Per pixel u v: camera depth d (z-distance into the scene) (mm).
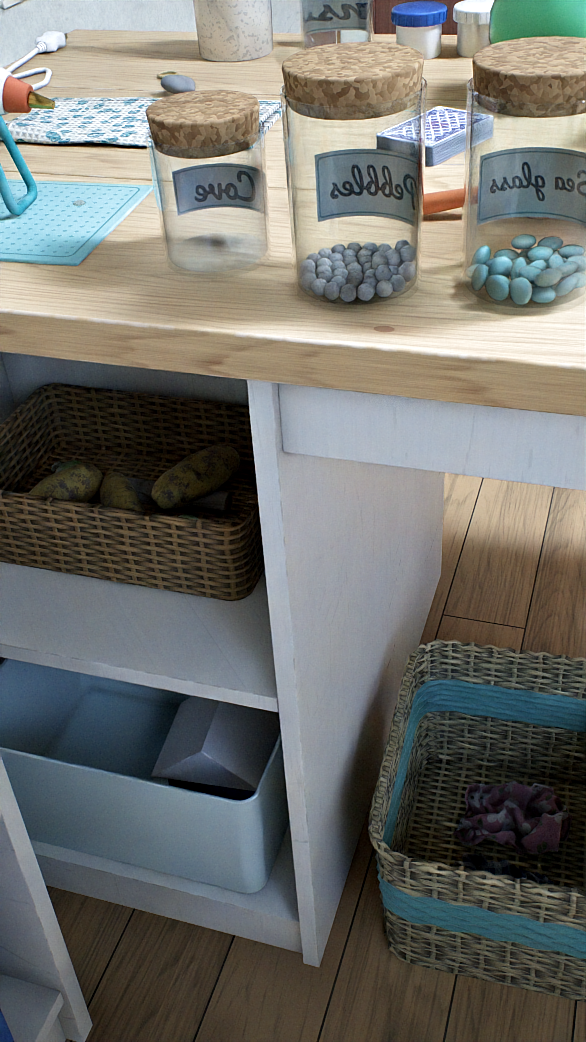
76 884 1177
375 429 680
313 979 1093
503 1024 1046
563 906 956
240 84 1051
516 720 1236
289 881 1118
